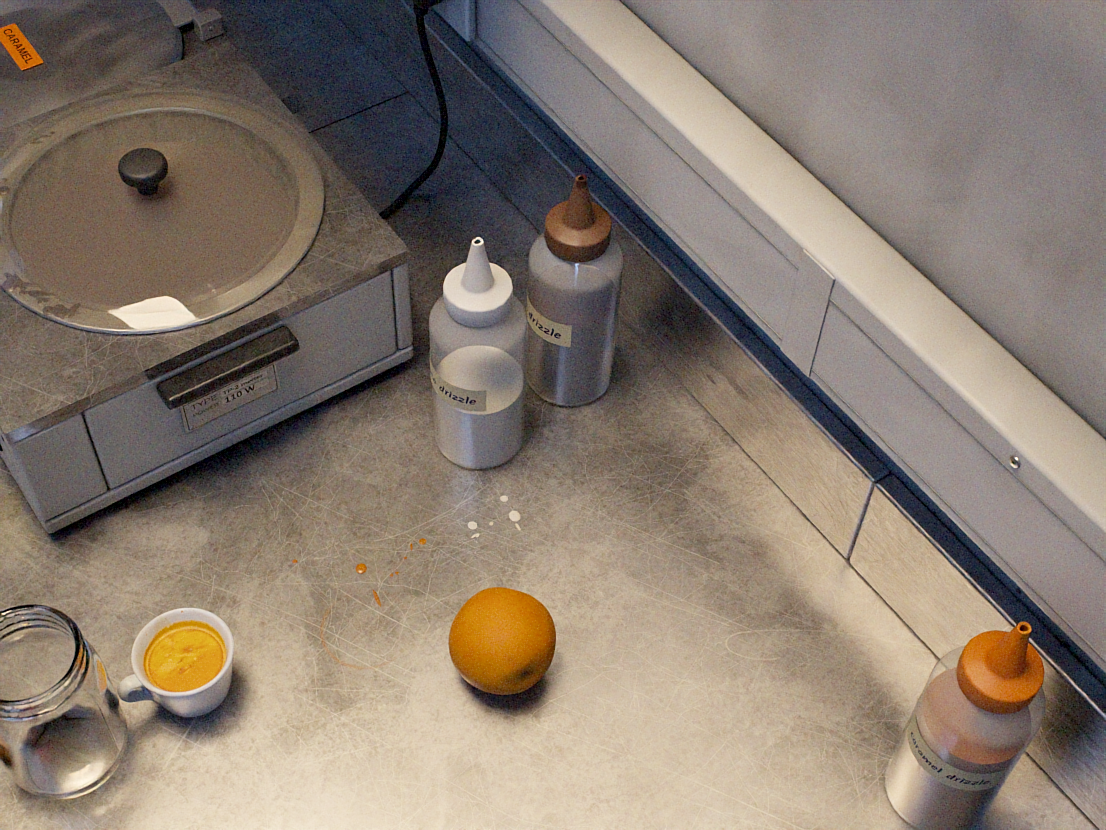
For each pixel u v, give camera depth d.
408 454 1.172
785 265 0.963
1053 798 1.020
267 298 1.082
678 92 1.015
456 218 1.321
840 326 0.942
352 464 1.164
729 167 0.974
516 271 1.287
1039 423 0.859
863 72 0.890
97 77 1.349
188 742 1.026
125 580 1.098
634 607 1.097
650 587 1.108
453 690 1.054
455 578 1.107
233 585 1.099
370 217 1.132
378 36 1.414
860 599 1.107
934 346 0.890
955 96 0.835
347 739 1.030
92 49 1.367
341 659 1.066
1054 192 0.805
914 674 1.072
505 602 1.016
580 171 1.217
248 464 1.162
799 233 0.941
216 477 1.154
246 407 1.132
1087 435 0.855
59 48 1.365
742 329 1.124
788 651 1.080
